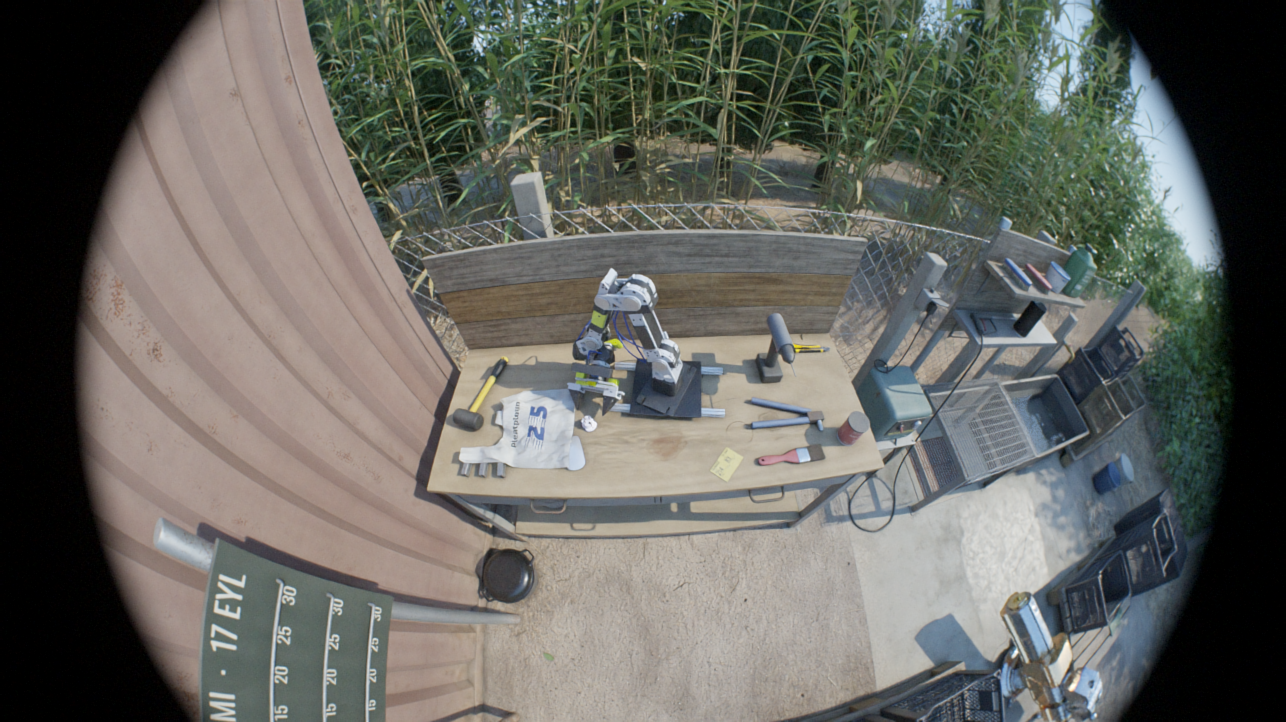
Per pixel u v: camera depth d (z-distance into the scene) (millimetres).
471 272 1013
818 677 1133
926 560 1421
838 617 1314
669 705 1109
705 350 1276
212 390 335
